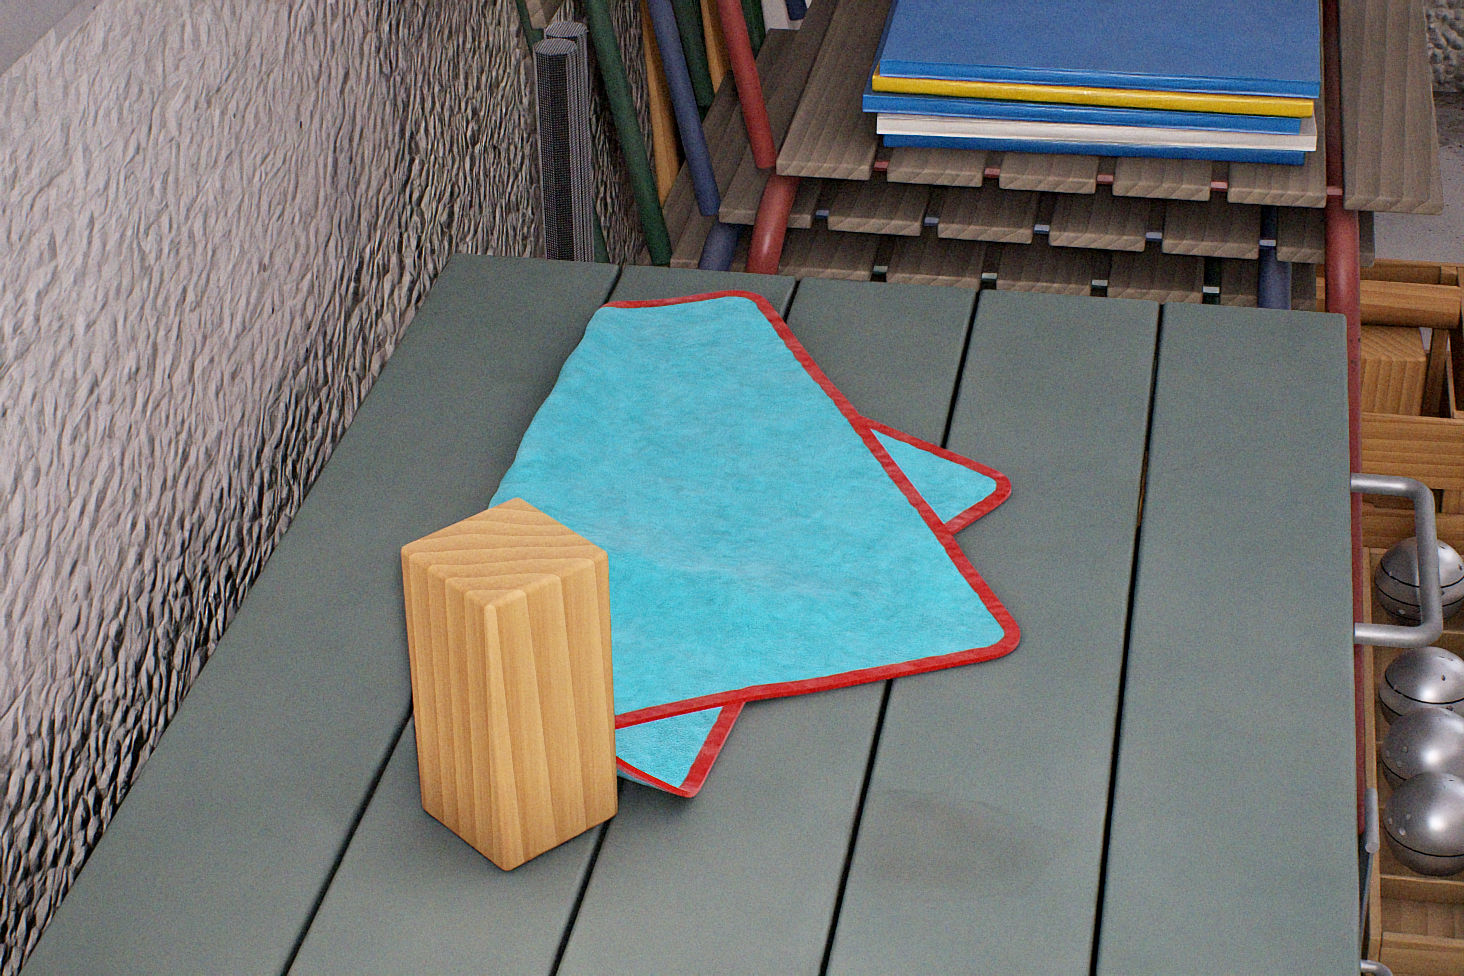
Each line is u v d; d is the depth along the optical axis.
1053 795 1.185
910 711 1.239
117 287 1.351
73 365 1.310
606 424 1.451
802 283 1.606
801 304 1.582
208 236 1.476
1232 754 1.209
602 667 1.132
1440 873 1.956
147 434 1.410
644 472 1.411
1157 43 1.724
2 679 1.258
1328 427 1.455
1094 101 1.695
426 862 1.151
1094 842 1.158
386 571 1.344
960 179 1.702
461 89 1.957
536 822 1.141
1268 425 1.457
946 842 1.159
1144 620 1.300
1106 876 1.140
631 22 2.493
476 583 1.089
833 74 1.835
